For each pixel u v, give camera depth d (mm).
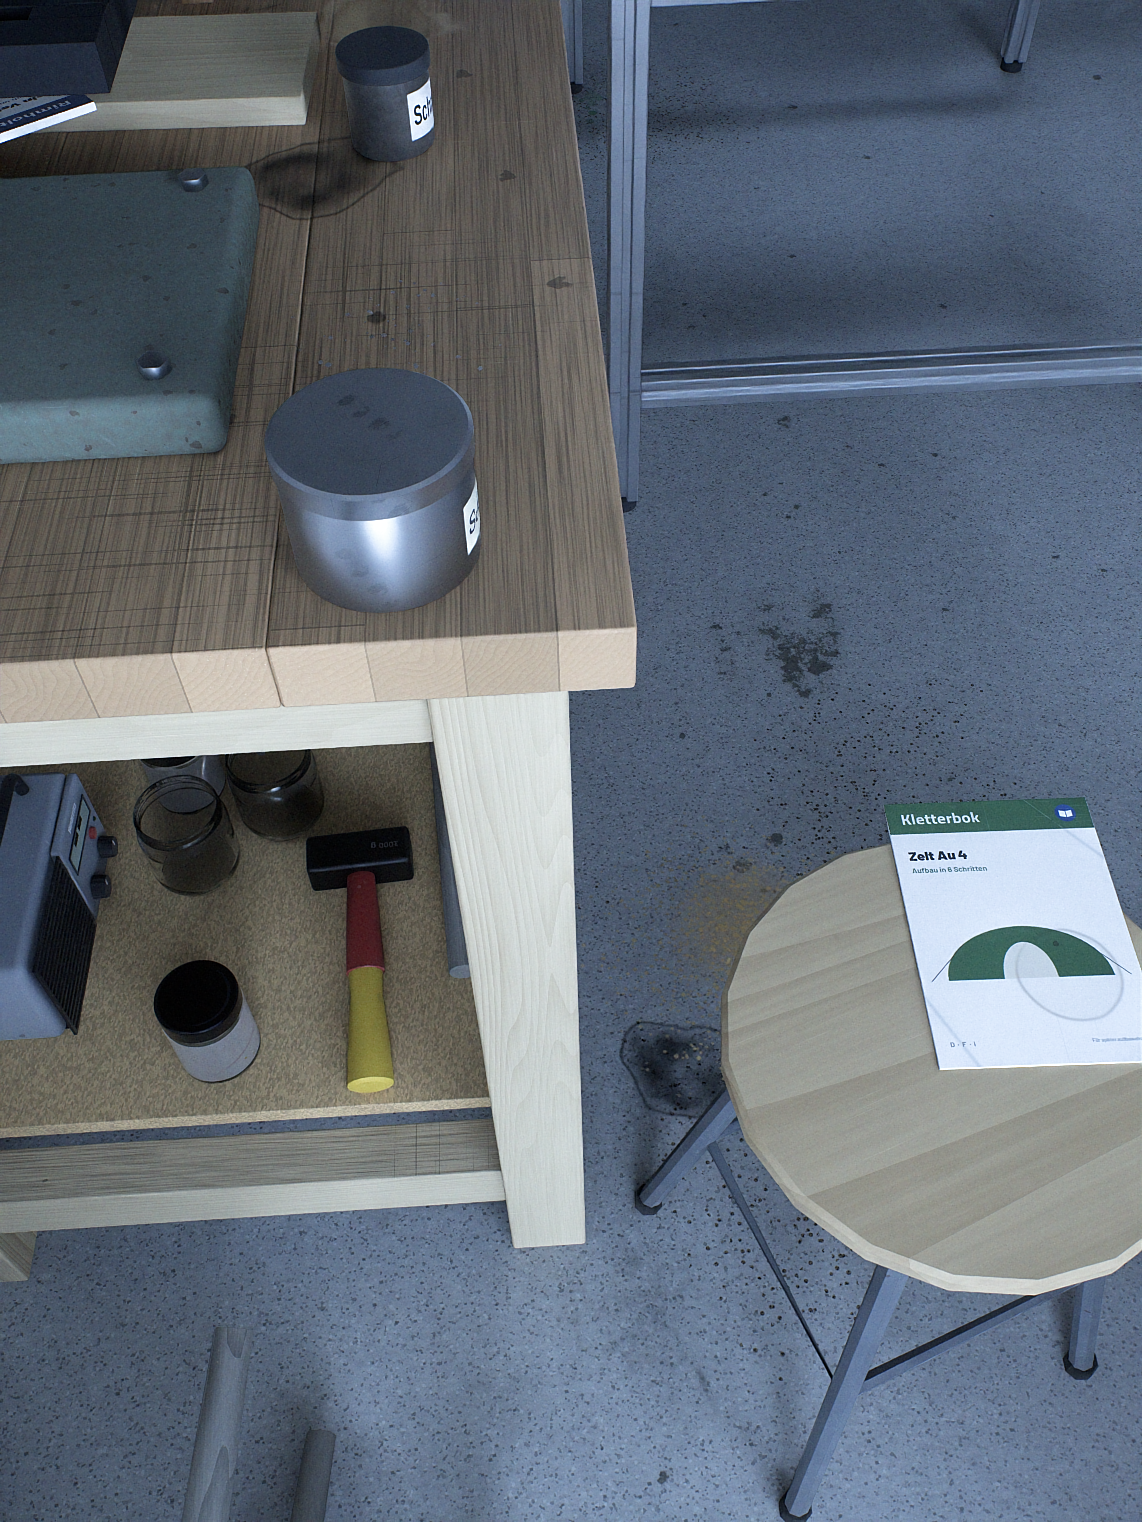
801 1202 829
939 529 1910
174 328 682
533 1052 982
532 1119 1074
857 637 1788
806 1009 904
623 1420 1215
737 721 1705
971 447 2017
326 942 1302
